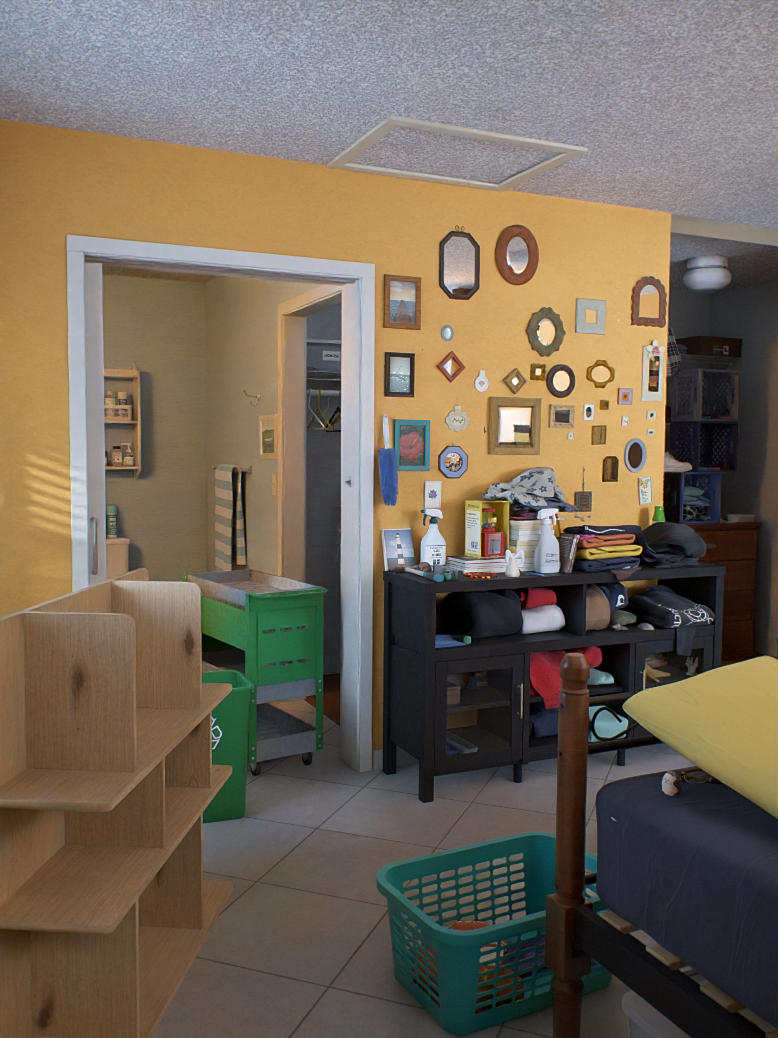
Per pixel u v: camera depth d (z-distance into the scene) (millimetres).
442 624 4012
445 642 3760
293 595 3861
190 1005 2323
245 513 5709
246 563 5700
